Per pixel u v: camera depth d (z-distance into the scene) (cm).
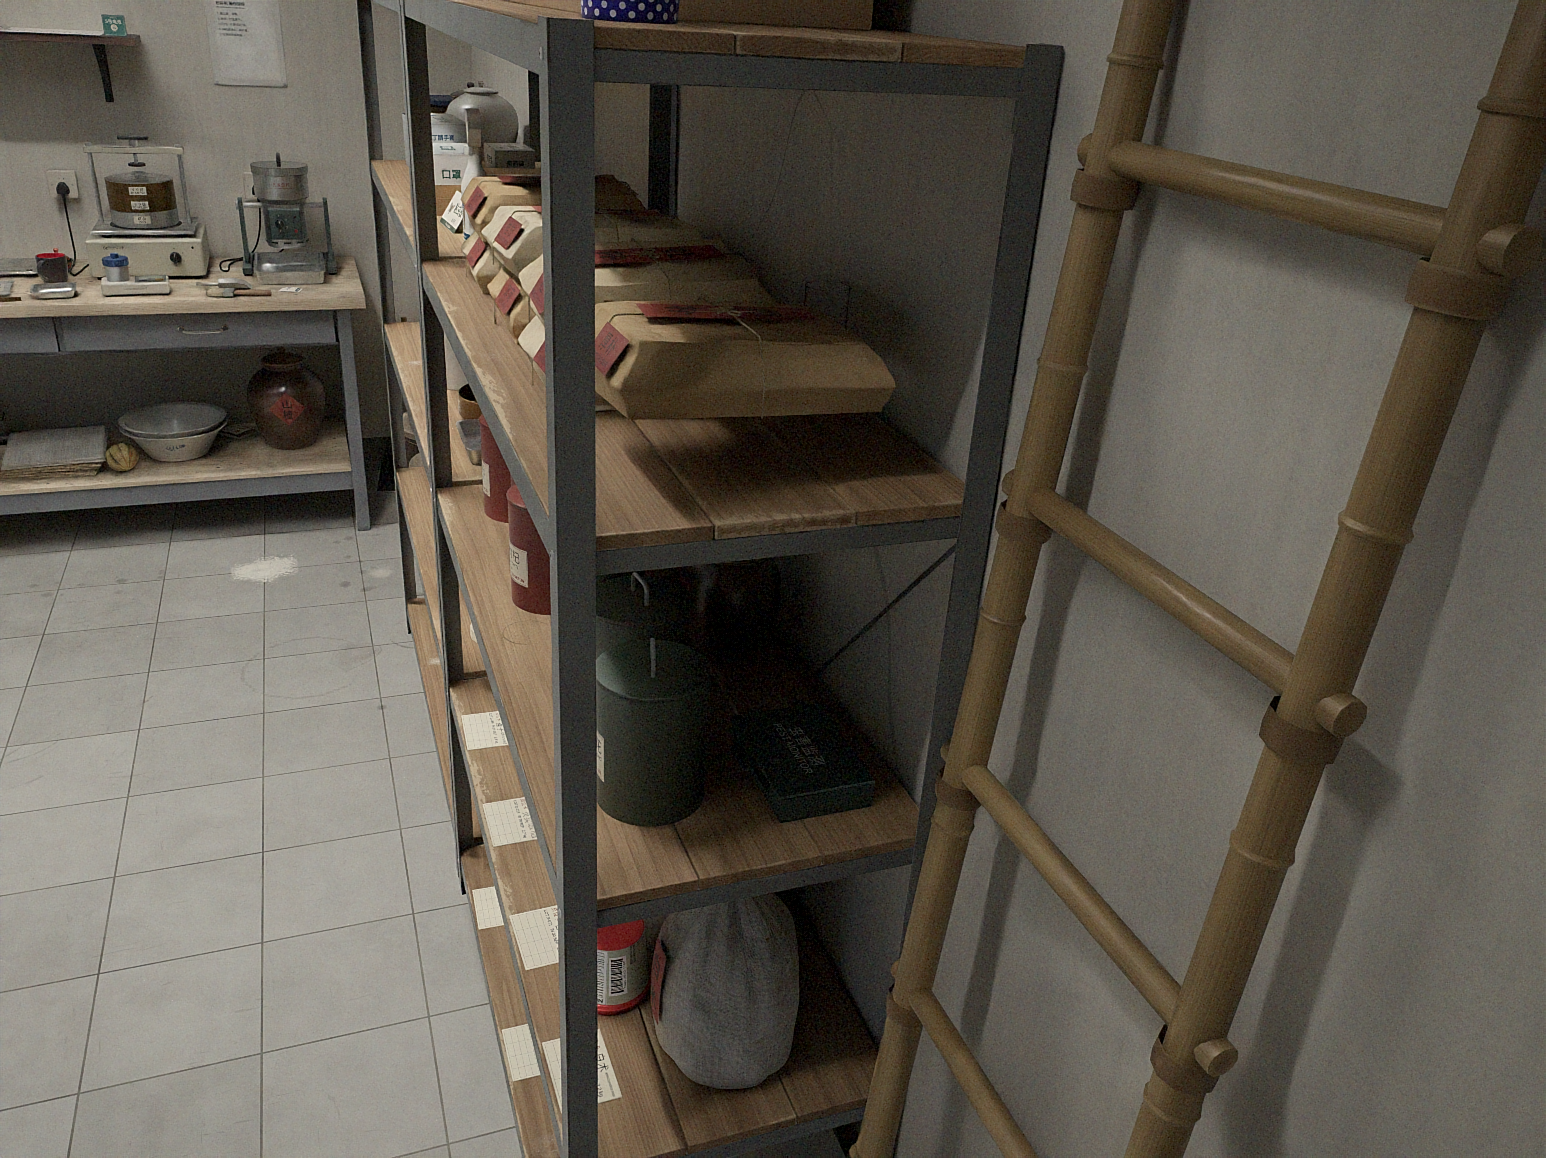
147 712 320.2
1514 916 72.5
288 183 401.0
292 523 432.5
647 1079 159.2
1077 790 115.1
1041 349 113.3
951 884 123.6
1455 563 73.8
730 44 95.2
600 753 138.7
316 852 274.2
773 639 181.5
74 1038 223.6
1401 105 74.1
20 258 402.2
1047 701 118.5
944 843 121.4
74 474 396.4
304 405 420.8
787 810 141.0
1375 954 82.8
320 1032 228.3
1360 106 76.9
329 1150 205.8
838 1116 158.2
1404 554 77.2
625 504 116.6
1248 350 88.3
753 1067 155.0
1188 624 87.4
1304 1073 90.4
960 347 127.3
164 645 351.5
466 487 227.4
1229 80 87.3
